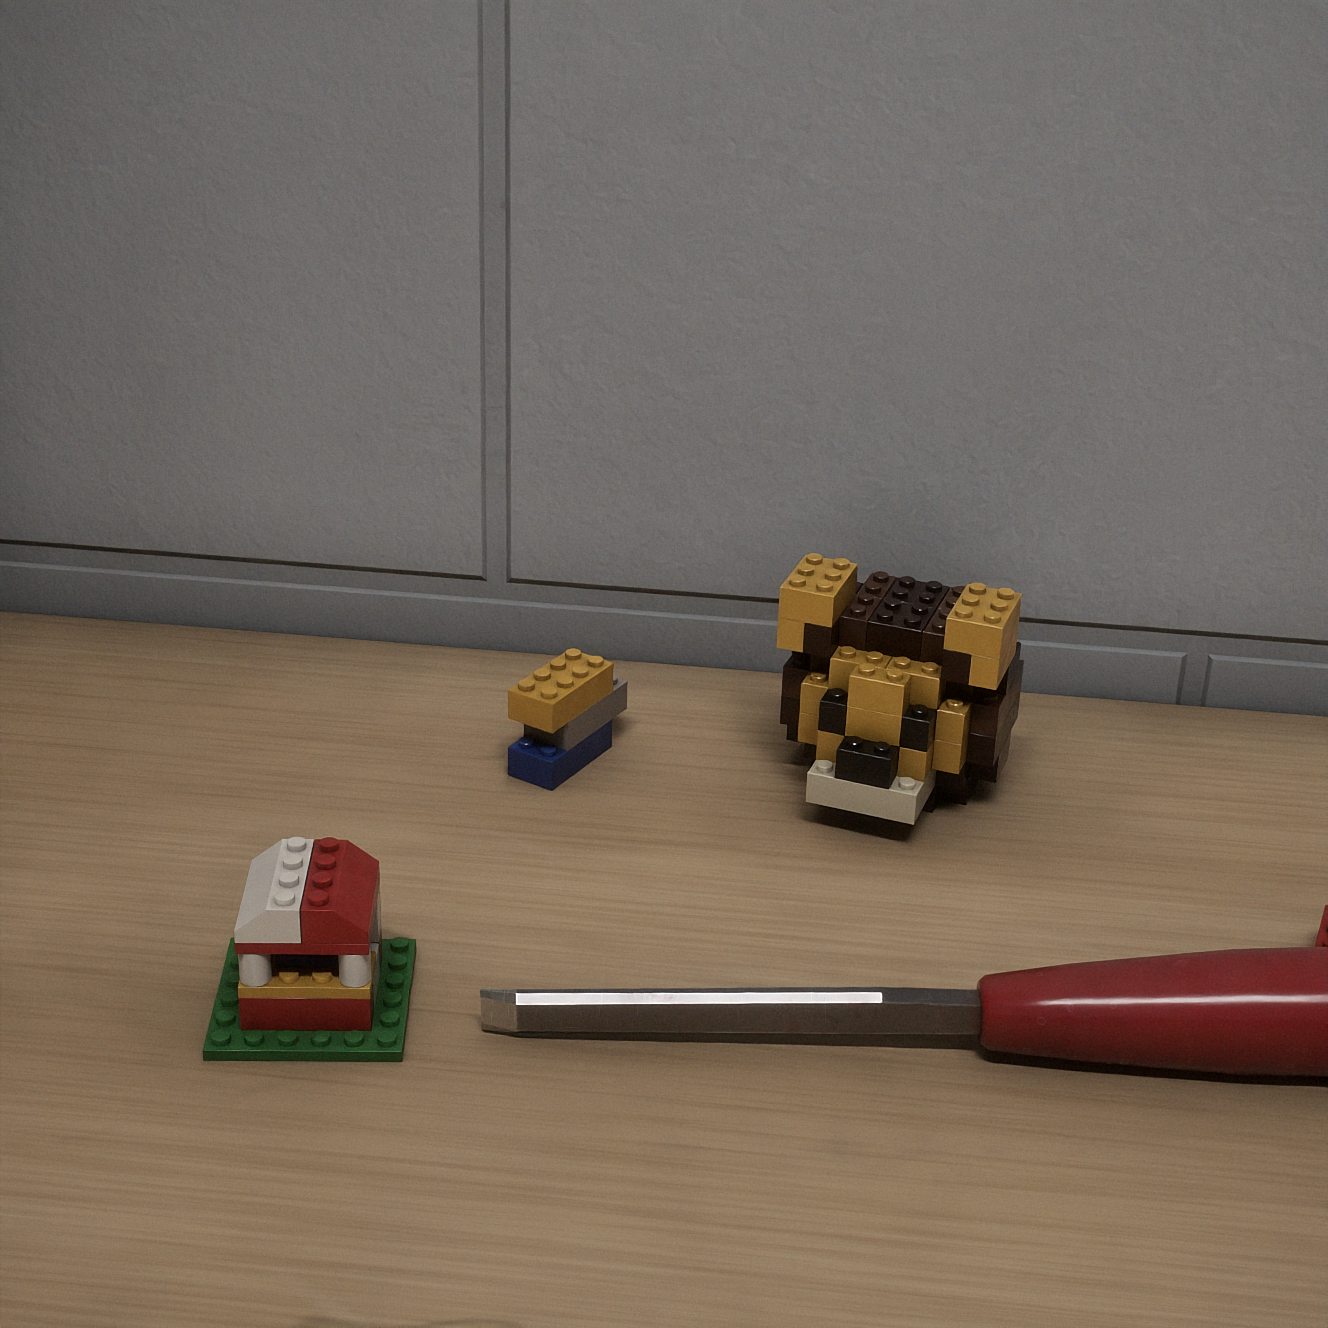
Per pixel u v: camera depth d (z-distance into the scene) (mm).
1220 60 641
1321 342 675
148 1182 514
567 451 717
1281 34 636
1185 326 677
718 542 726
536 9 656
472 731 700
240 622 758
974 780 676
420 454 723
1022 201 665
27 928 600
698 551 728
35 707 705
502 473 723
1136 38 641
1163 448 695
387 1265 492
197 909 610
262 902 548
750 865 638
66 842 637
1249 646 722
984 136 658
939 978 593
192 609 758
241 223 695
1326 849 655
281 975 555
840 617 658
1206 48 640
